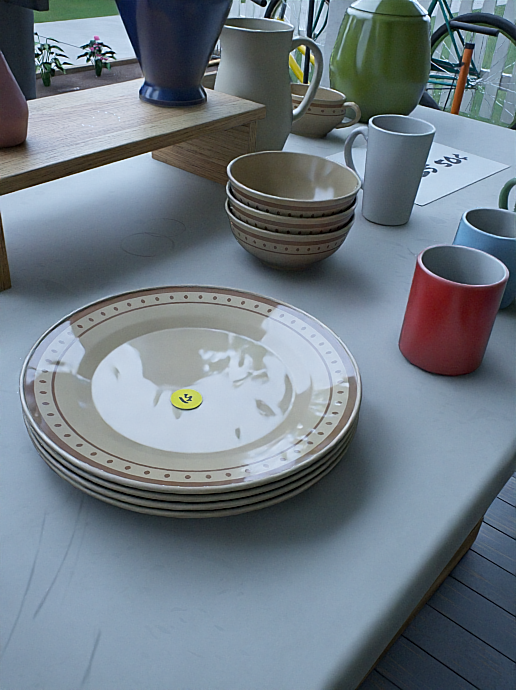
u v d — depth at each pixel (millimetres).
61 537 454
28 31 1250
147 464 462
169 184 979
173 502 448
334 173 806
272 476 451
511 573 1369
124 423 508
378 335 689
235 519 477
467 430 576
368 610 425
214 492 440
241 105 911
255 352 597
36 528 458
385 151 855
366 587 439
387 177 873
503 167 1149
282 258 747
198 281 752
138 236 833
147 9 791
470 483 524
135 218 875
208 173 999
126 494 450
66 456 452
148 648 394
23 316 669
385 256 838
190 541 459
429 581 470
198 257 799
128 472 449
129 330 604
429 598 1301
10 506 472
